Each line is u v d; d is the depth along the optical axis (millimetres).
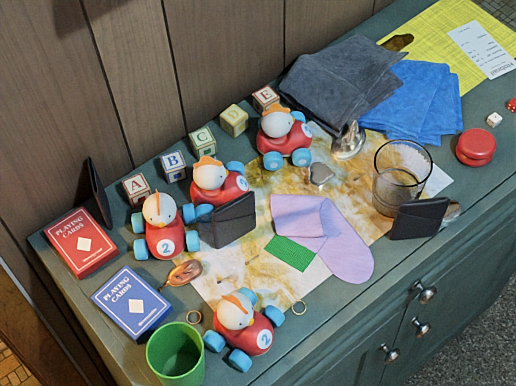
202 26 1016
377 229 1065
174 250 1025
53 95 919
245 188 1070
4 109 883
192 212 1056
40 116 929
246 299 928
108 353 1026
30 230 1076
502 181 1109
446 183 1105
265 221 1077
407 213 991
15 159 953
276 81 1224
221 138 1164
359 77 1199
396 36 1257
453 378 1808
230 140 1161
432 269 1125
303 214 1064
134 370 966
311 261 1040
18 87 874
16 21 809
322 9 1185
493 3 2478
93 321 1004
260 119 1150
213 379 957
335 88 1161
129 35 934
